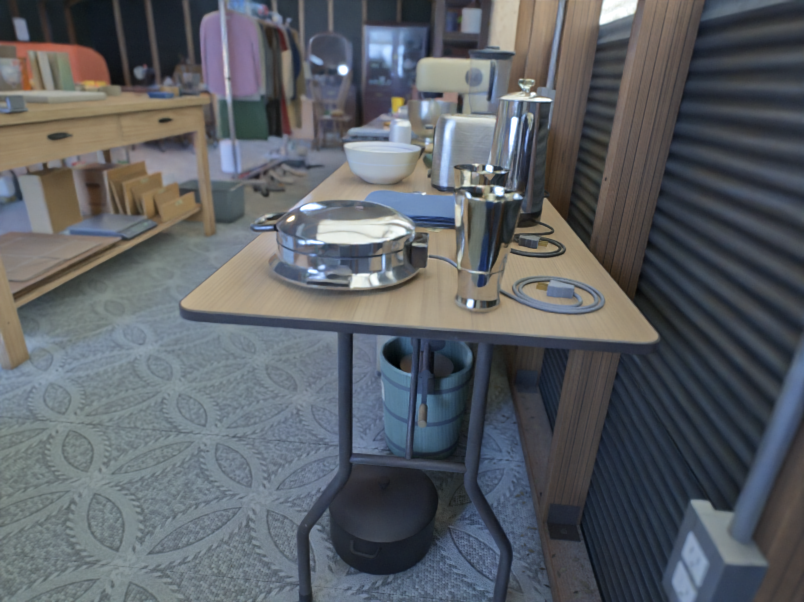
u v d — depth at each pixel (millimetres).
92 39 9518
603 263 977
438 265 838
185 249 3123
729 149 716
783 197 596
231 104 4203
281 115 4842
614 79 1222
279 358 1984
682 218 827
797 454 414
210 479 1387
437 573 1151
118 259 2916
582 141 1458
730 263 689
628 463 980
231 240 3321
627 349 617
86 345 2017
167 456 1462
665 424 839
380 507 1145
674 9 808
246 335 2145
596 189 1301
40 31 8314
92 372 1843
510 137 1014
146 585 1097
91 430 1552
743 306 650
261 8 4724
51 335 2079
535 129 1004
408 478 1234
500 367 1988
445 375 1421
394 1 8878
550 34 1905
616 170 910
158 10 9237
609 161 927
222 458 1463
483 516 936
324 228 697
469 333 626
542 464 1428
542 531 1231
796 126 576
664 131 878
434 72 1975
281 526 1253
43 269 2061
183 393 1747
